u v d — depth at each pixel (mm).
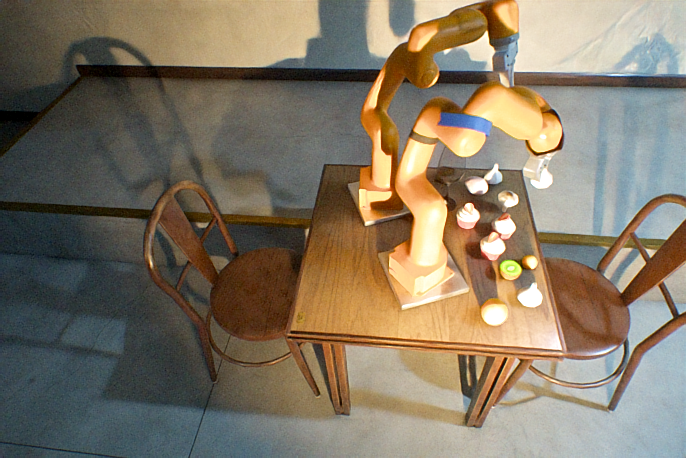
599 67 2533
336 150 2298
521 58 2551
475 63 2606
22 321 2117
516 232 1358
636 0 2264
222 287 1631
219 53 2763
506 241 1336
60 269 2327
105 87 2870
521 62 2568
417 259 1170
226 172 2217
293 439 1693
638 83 2556
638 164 2112
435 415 1728
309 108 2584
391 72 1269
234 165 2253
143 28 2706
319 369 1881
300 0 2471
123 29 2727
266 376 1870
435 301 1203
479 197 1471
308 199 2054
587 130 2313
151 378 1889
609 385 1776
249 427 1731
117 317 2107
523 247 1317
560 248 1852
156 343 2002
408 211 1418
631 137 2255
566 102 2500
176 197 2107
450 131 935
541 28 2420
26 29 2809
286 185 2129
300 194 2080
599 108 2444
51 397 1852
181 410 1789
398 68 1239
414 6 2419
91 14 2683
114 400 1831
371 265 1298
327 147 2319
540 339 1112
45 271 2323
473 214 1344
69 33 2792
